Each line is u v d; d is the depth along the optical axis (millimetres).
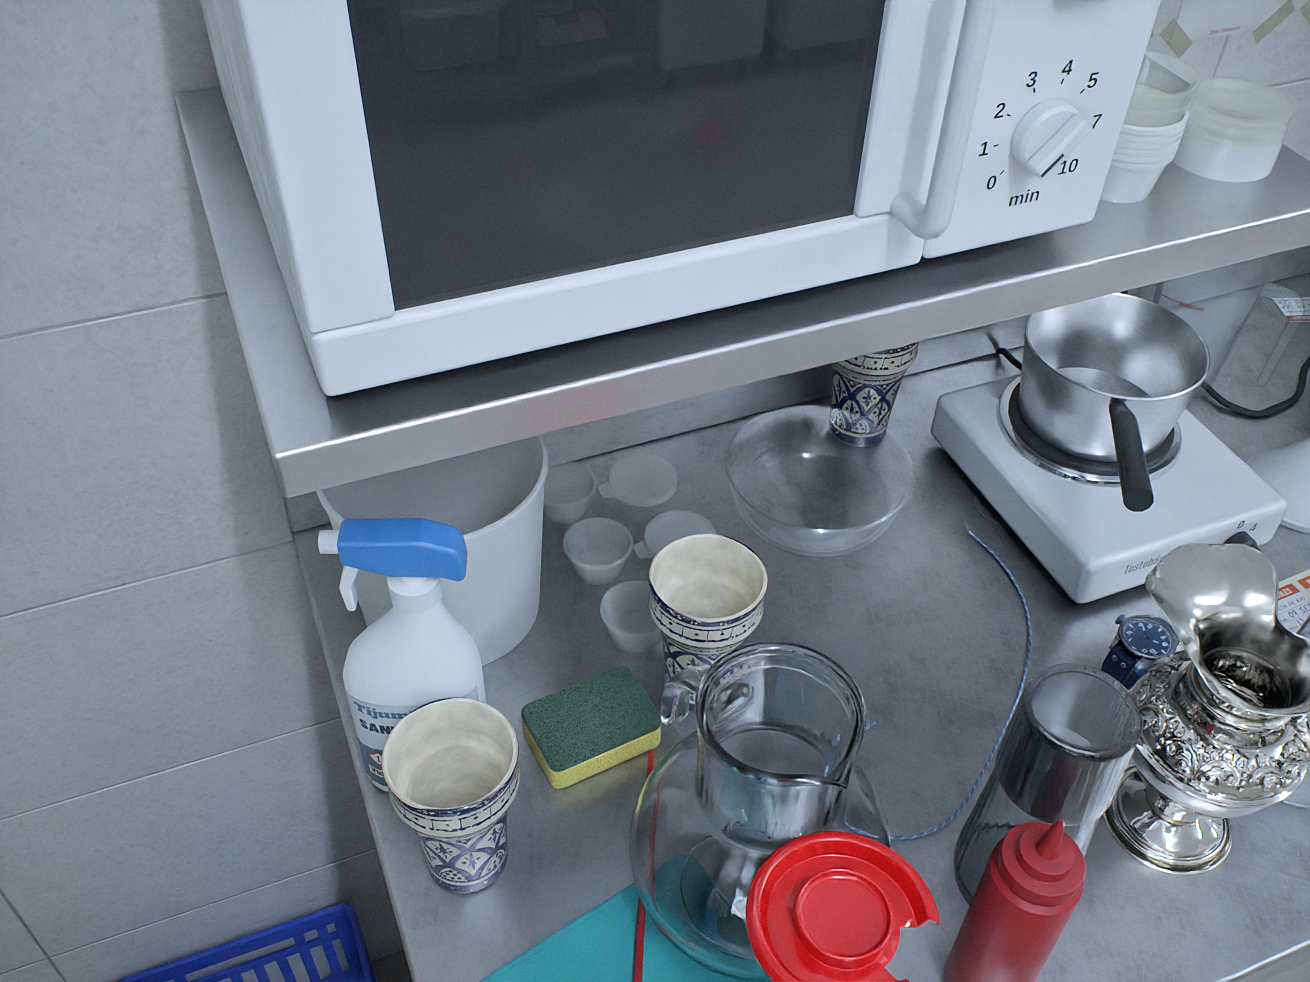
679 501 1165
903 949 851
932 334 704
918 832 917
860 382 1161
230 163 777
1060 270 711
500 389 621
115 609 1132
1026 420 1135
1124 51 636
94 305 927
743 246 624
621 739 933
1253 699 884
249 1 454
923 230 618
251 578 1171
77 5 788
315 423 600
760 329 662
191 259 933
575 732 936
